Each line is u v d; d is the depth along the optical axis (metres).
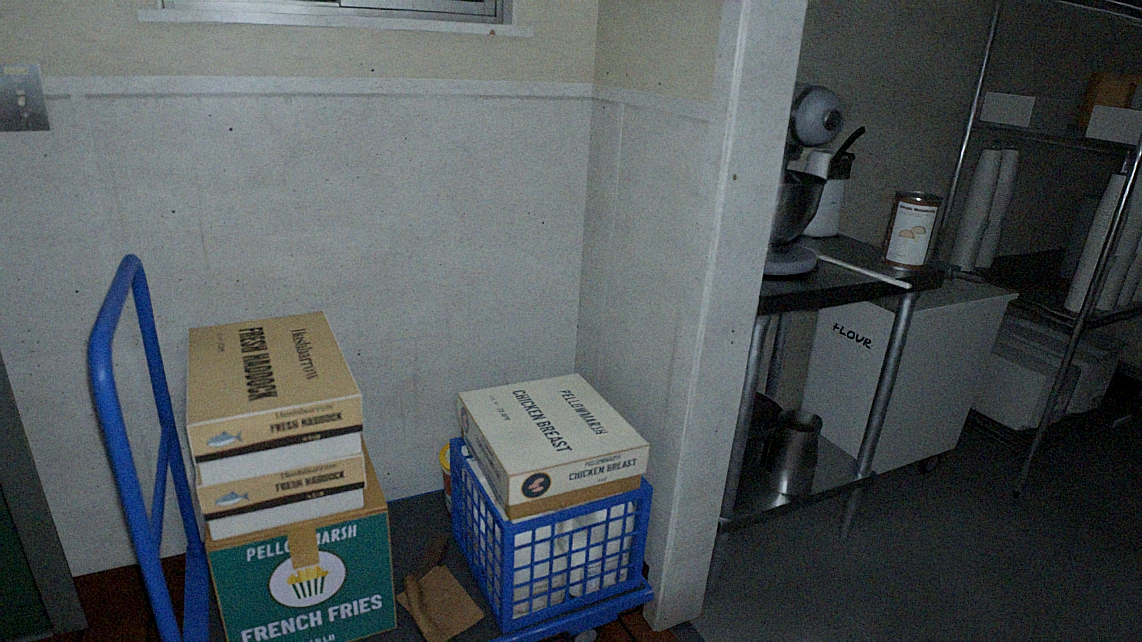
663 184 1.371
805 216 1.455
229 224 1.342
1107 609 1.733
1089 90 2.356
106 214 1.237
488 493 1.467
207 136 1.266
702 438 1.421
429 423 1.730
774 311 1.400
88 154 1.186
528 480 1.228
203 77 1.222
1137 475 2.353
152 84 1.190
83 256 1.244
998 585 1.812
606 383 1.709
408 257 1.539
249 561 1.140
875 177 2.124
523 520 1.326
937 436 2.159
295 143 1.341
